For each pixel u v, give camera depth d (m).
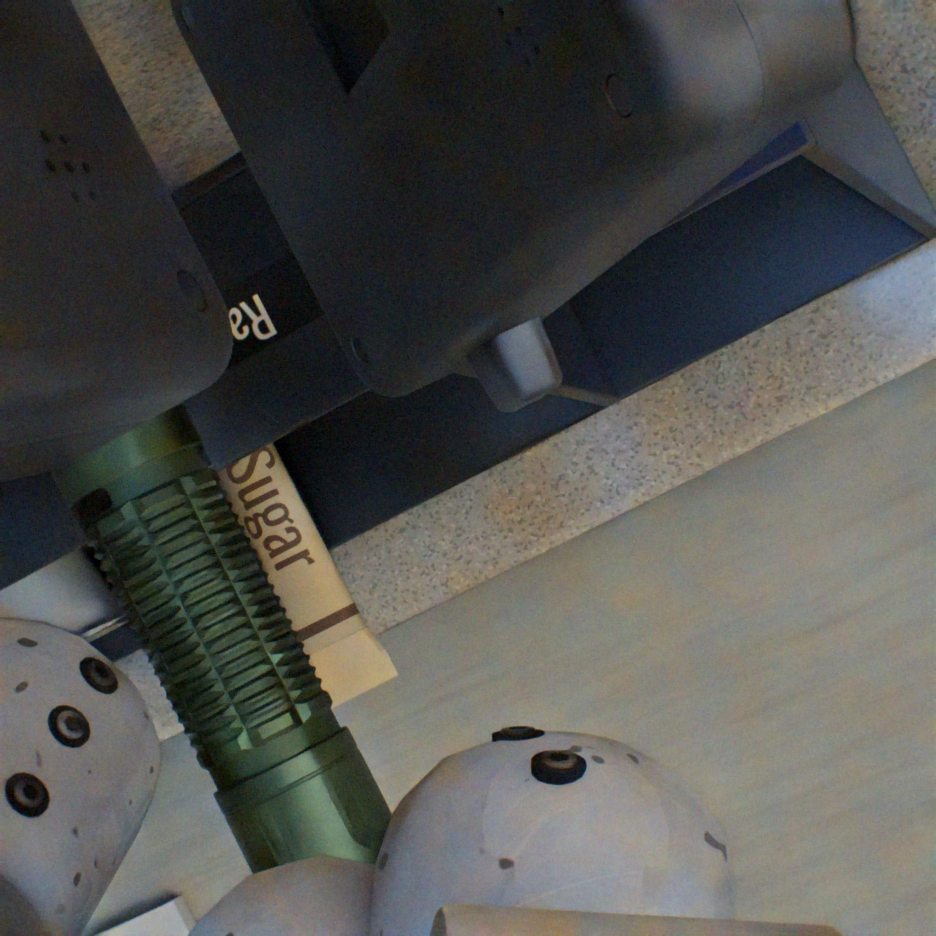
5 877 0.156
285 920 0.148
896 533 0.539
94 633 0.530
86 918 0.165
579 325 0.514
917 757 0.544
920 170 0.506
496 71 0.219
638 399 0.537
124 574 0.376
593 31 0.198
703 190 0.230
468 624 0.582
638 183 0.206
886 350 0.514
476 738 0.585
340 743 0.376
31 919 0.156
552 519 0.548
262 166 0.295
